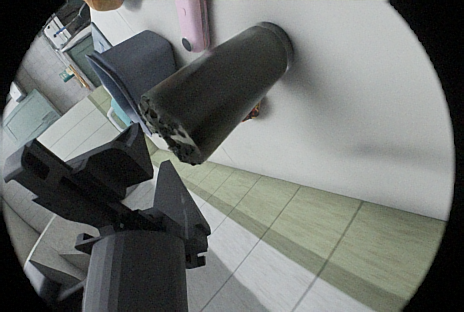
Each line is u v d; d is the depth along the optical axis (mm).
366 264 250
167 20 332
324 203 369
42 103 2124
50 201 79
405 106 171
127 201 1153
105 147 90
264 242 385
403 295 192
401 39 133
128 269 90
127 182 108
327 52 191
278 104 302
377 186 274
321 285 267
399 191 248
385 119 197
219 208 558
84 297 90
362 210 312
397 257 230
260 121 369
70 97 2523
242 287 338
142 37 378
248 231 431
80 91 2576
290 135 337
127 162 97
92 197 96
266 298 299
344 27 162
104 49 682
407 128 184
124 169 100
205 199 640
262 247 379
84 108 1462
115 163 96
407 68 146
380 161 240
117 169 99
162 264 99
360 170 278
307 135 307
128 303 81
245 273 357
